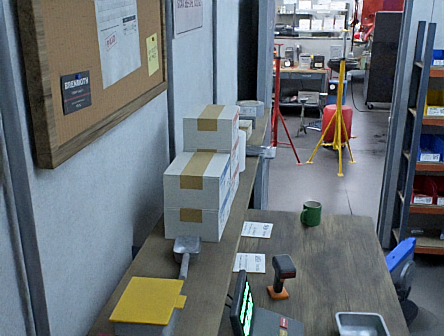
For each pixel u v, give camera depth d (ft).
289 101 26.999
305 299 5.562
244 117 5.926
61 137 2.105
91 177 2.615
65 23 2.088
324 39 27.140
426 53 10.220
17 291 1.944
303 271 6.129
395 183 12.334
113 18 2.622
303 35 44.727
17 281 1.940
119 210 3.078
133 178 3.323
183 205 3.177
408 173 11.169
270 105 11.314
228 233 3.352
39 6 1.832
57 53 2.031
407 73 11.386
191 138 3.622
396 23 26.720
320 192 16.643
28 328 2.044
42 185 2.098
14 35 1.832
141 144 3.462
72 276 2.443
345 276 6.020
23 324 2.002
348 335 4.965
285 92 28.457
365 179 17.828
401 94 11.569
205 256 3.055
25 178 1.808
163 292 2.369
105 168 2.807
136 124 3.327
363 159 20.016
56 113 2.049
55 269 2.258
